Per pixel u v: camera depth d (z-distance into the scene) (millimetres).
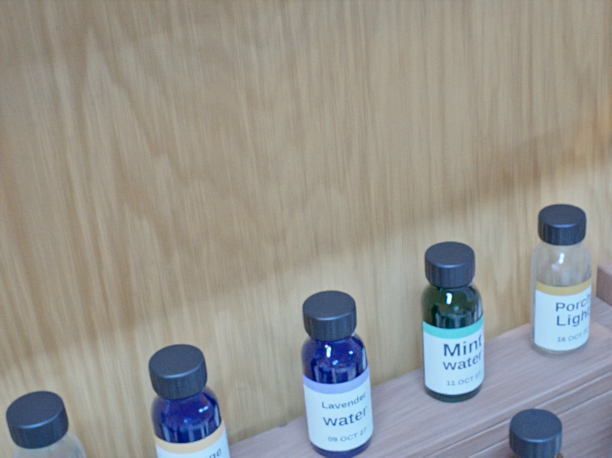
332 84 486
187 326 500
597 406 551
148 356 496
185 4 438
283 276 515
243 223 492
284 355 534
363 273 538
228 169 478
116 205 458
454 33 508
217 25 448
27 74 417
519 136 553
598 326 583
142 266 476
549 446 482
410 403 539
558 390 530
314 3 466
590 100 568
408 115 514
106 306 475
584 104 567
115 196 456
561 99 557
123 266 471
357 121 501
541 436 482
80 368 481
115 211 459
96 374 486
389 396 546
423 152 527
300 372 544
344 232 522
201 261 490
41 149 432
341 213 517
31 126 426
